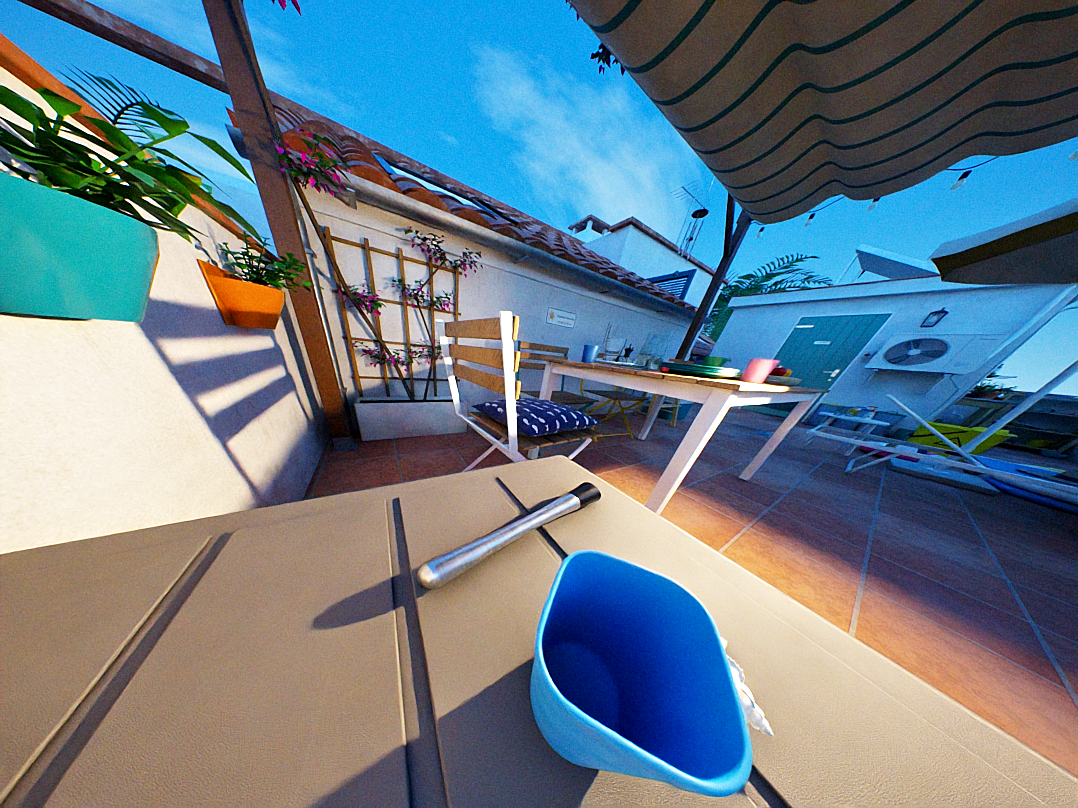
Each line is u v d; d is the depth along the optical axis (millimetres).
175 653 122
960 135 1052
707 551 237
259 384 671
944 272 1812
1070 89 836
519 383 480
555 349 1540
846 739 119
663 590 109
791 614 182
